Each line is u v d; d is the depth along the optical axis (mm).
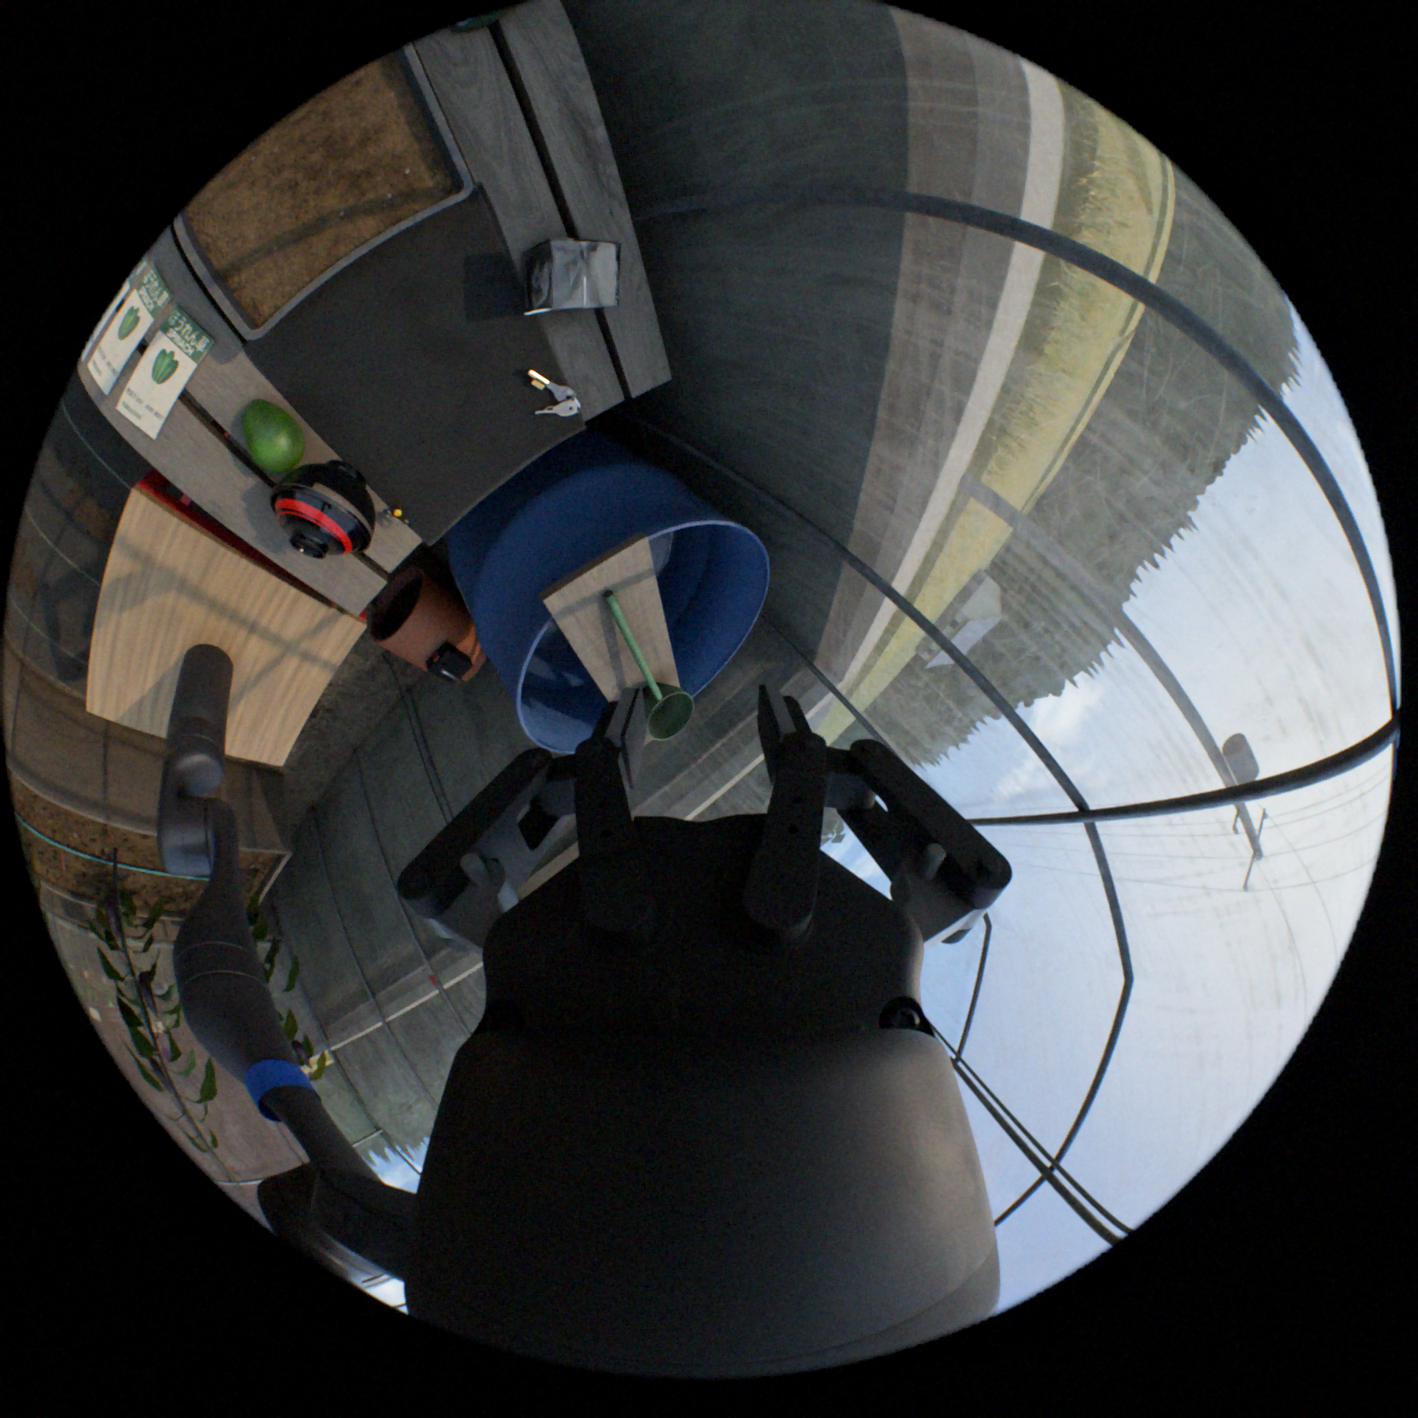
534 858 92
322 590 320
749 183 201
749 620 888
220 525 401
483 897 65
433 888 57
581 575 415
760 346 452
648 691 704
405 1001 868
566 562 470
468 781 1188
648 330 364
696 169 177
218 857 142
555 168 130
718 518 533
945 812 74
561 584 411
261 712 359
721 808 1321
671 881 66
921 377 307
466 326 235
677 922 57
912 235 166
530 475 564
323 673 432
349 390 201
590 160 135
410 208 88
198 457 106
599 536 476
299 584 335
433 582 900
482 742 1235
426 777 1223
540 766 97
